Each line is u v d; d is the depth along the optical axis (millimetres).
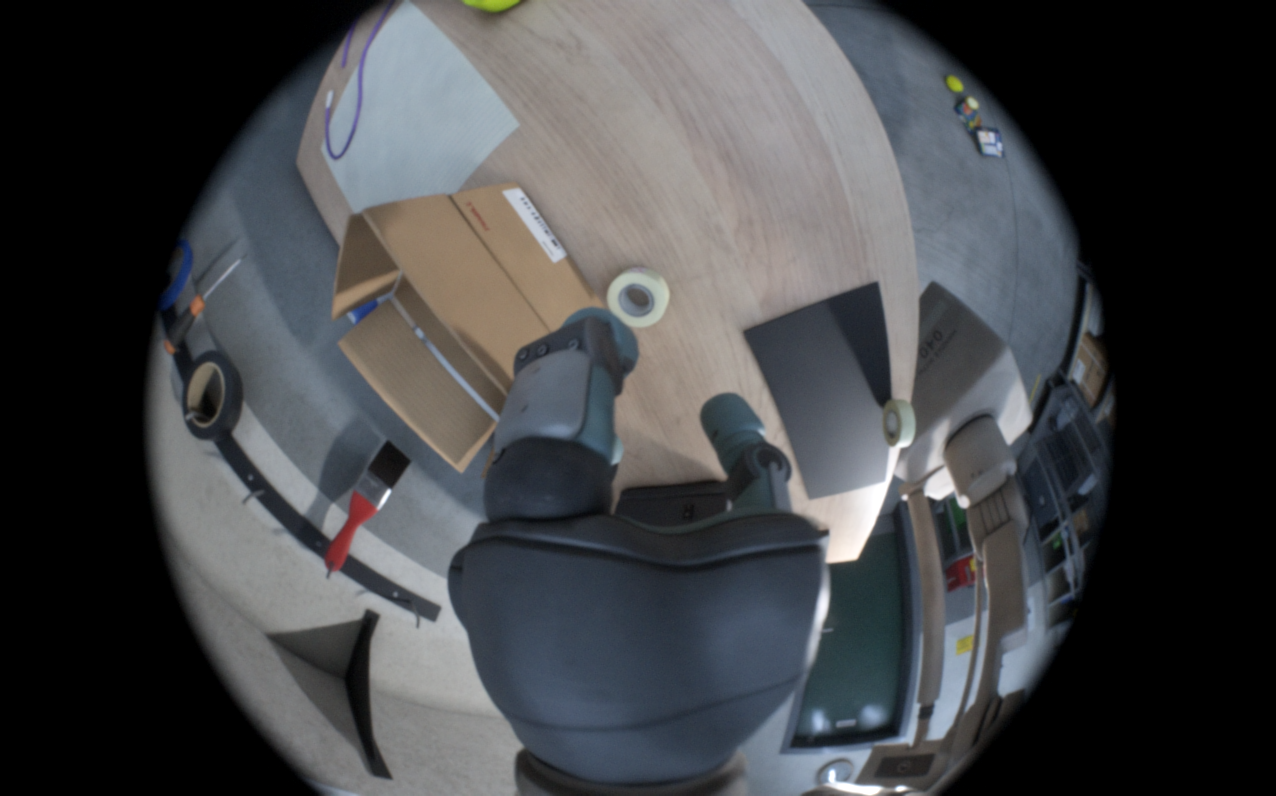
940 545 1103
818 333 222
